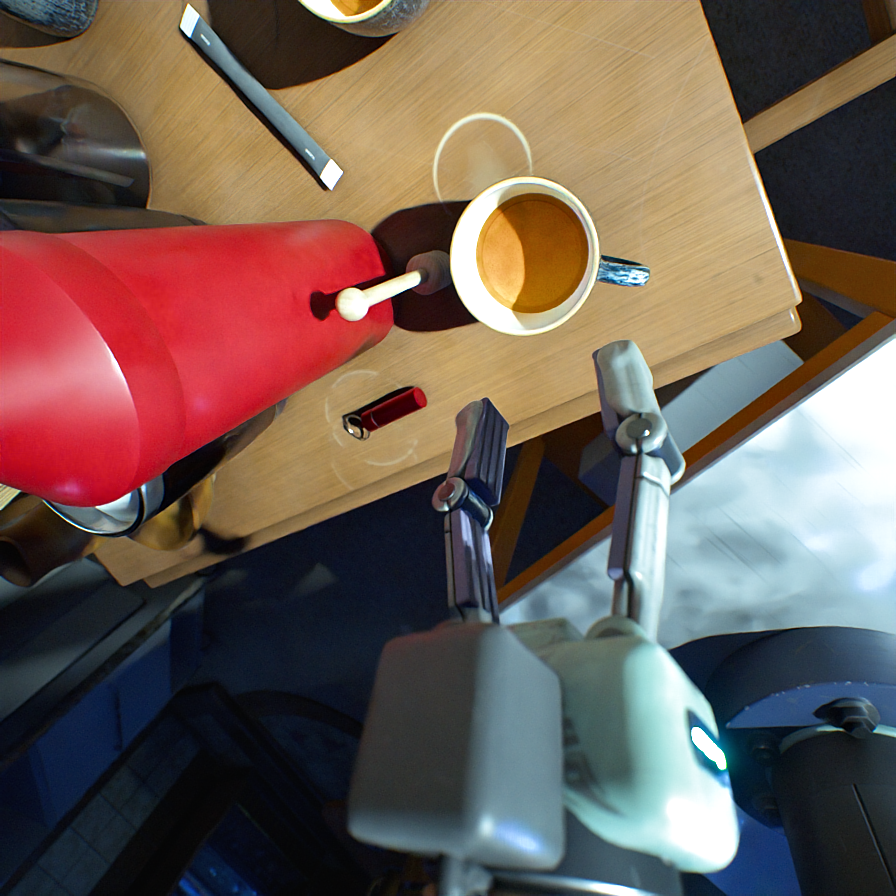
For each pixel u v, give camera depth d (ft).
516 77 0.753
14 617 3.713
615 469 2.317
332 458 1.170
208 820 6.048
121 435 0.431
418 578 4.432
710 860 0.237
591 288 0.682
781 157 2.487
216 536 1.410
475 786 0.185
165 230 0.559
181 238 0.549
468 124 0.798
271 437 1.196
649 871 0.219
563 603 1.253
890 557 0.973
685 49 0.685
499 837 0.181
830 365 0.916
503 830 0.182
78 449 0.424
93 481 0.453
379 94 0.816
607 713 0.239
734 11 2.312
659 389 2.346
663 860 0.227
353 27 0.643
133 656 4.212
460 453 0.502
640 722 0.230
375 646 5.002
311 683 5.594
